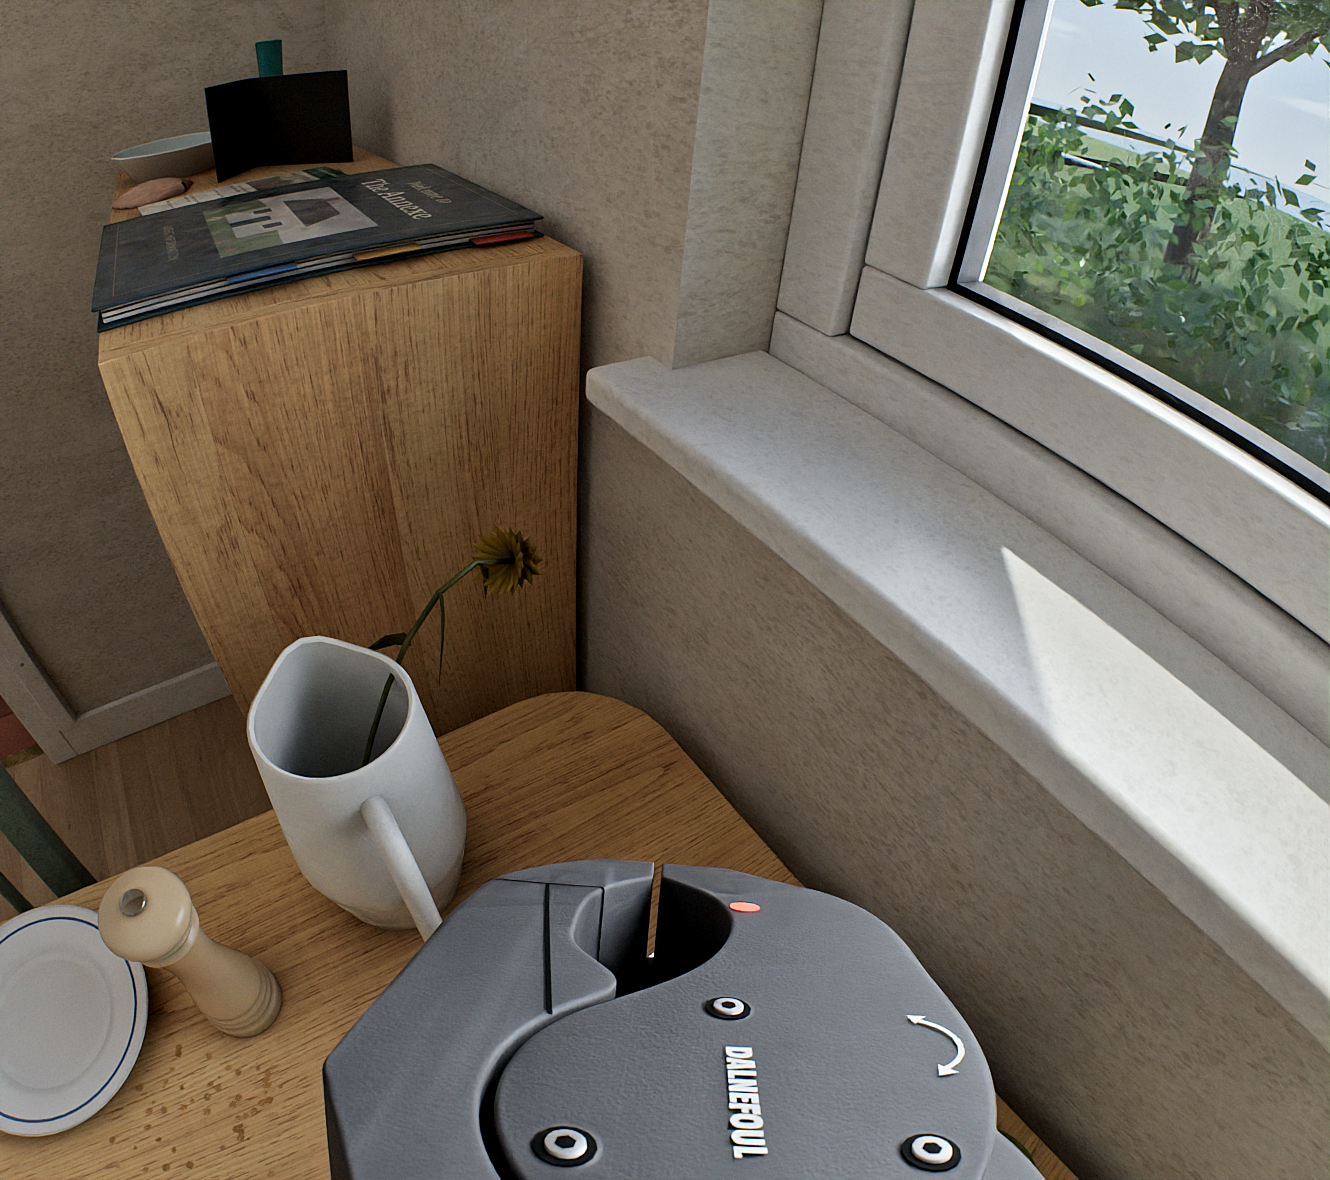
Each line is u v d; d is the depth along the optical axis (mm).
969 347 392
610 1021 66
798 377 484
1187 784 249
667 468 521
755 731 544
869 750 439
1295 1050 231
